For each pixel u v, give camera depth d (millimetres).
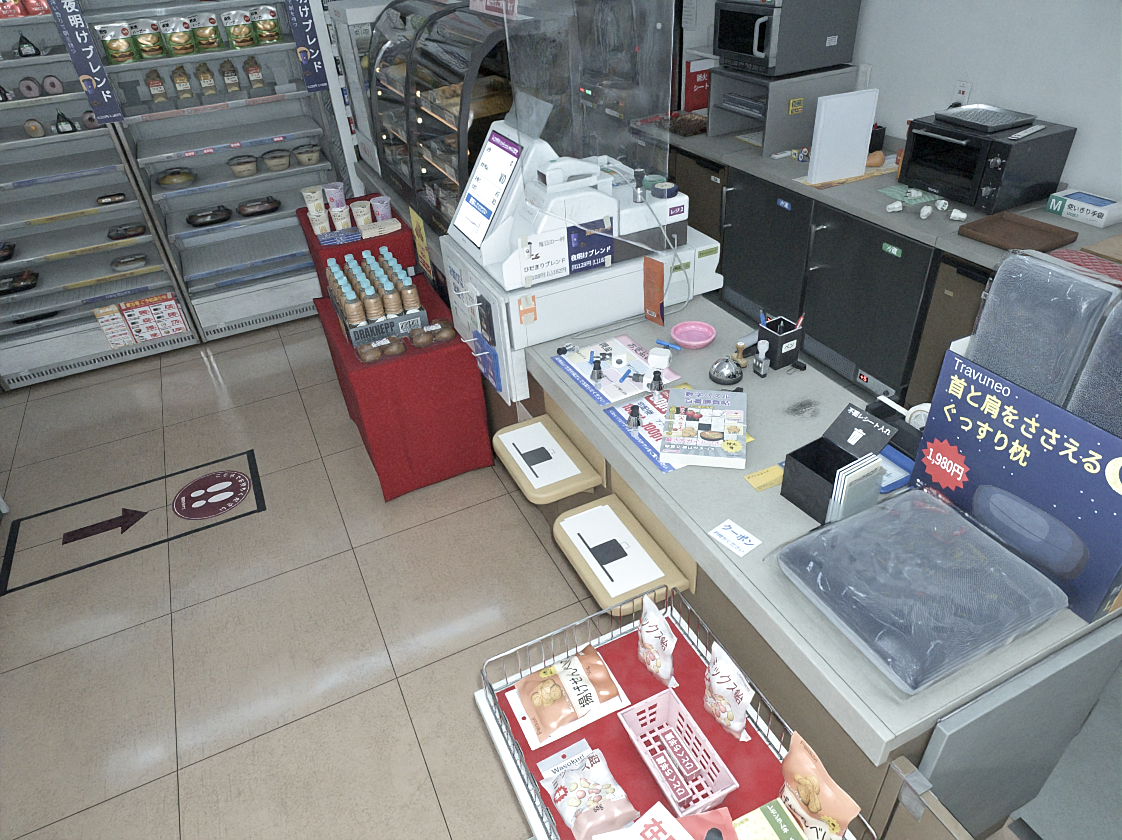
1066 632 1181
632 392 1825
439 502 2750
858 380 3144
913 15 3055
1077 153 2638
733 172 3471
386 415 2560
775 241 3346
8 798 1911
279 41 3506
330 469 2957
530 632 2234
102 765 1969
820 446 1476
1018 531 1259
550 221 1897
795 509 1451
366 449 2988
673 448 1585
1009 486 1248
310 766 1928
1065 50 2573
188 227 3706
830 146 2973
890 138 3323
